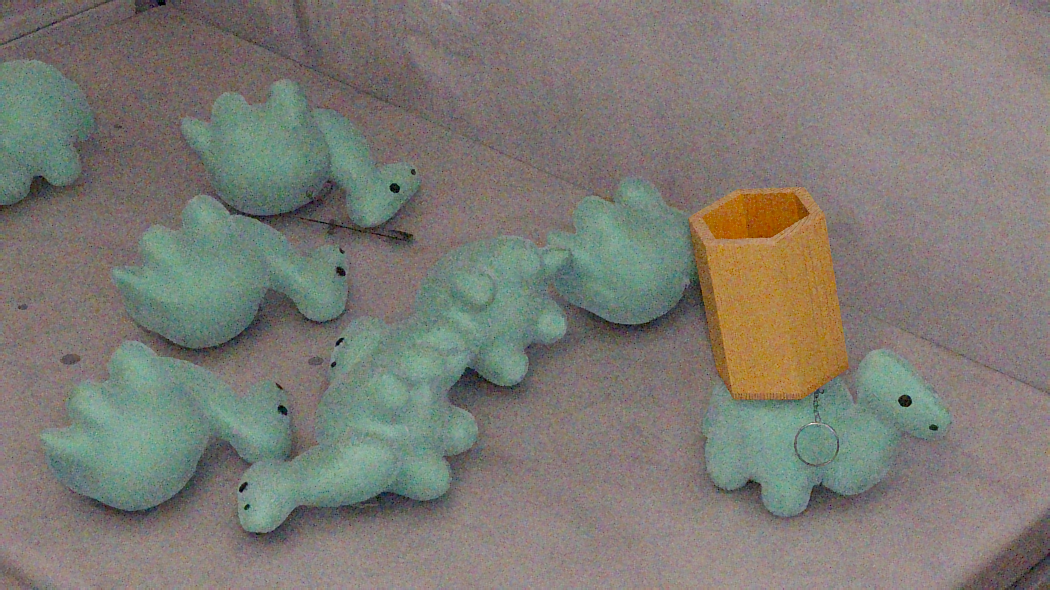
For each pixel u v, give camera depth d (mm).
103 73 1876
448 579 1344
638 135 1783
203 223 1521
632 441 1455
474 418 1477
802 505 1388
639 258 1512
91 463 1357
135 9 2060
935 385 1504
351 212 1670
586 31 1776
